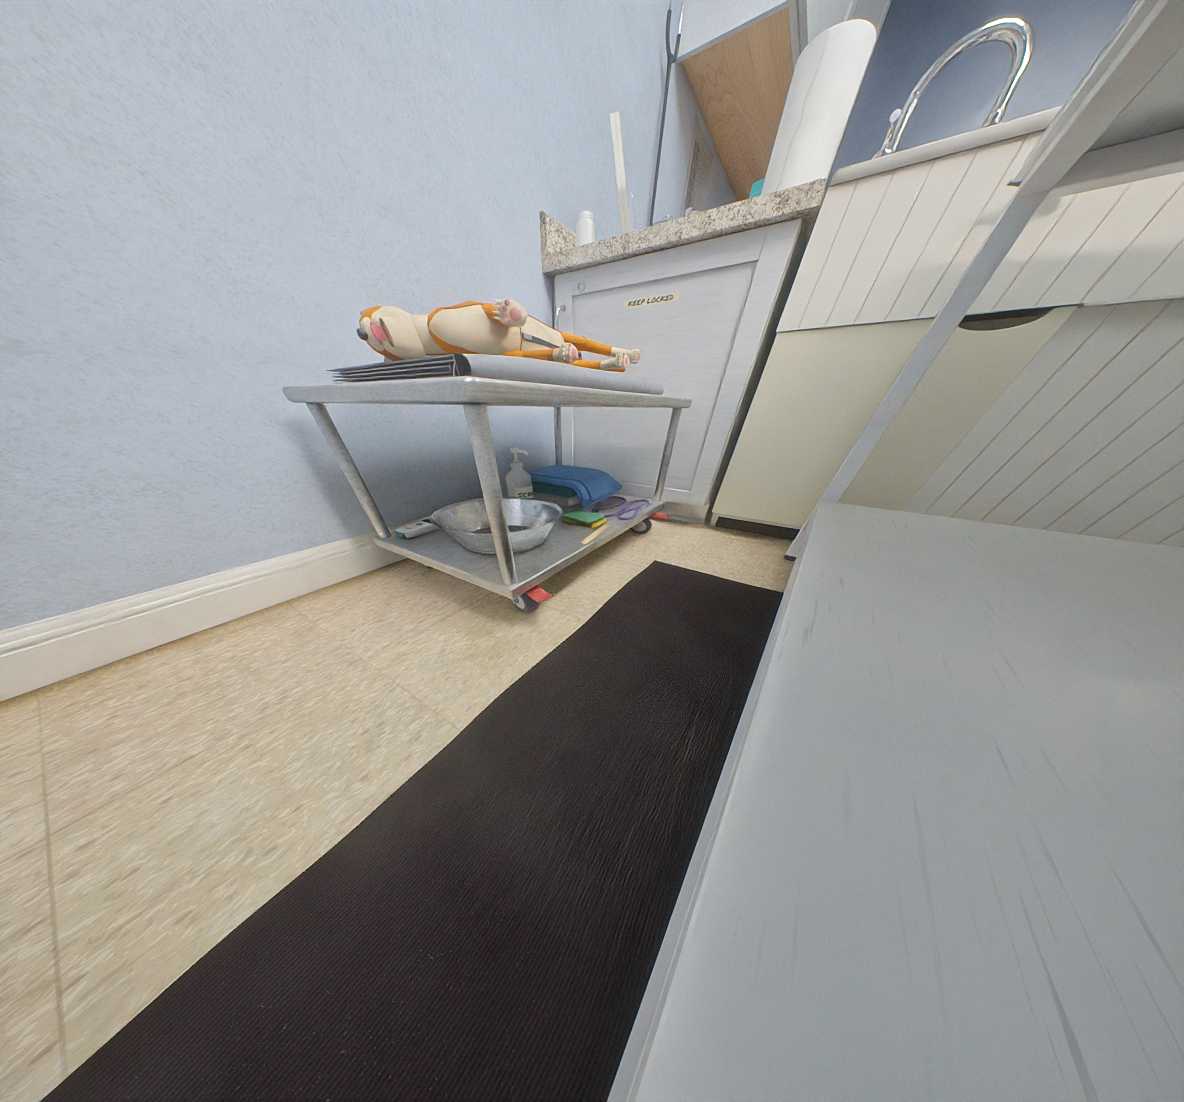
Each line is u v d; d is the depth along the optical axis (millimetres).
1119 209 430
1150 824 161
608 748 377
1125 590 376
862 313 601
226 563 566
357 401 399
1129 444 542
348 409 616
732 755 213
